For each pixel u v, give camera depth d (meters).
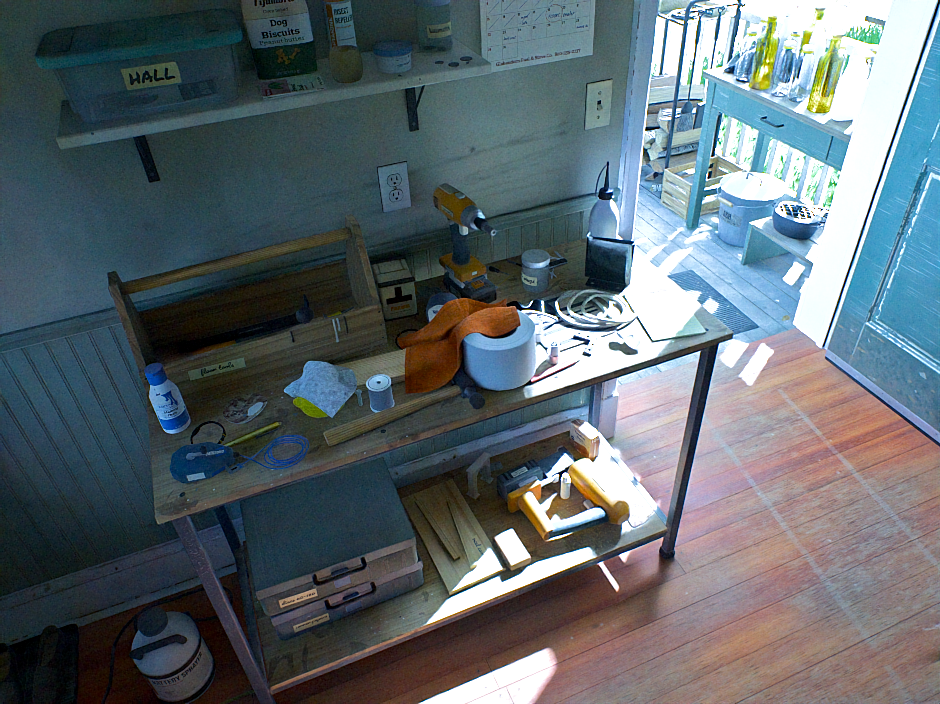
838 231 2.628
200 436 1.402
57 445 1.714
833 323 2.773
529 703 1.807
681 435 2.515
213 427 1.421
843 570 2.067
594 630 1.954
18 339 1.517
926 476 2.324
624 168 1.872
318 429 1.403
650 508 2.089
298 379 1.516
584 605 2.015
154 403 1.361
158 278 1.400
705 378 1.681
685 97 3.865
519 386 1.465
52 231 1.435
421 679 1.868
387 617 1.858
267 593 1.678
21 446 1.678
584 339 1.585
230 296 1.610
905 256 2.346
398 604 1.886
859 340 2.616
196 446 1.339
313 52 1.352
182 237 1.545
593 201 1.908
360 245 1.504
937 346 2.326
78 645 1.974
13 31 1.227
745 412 2.592
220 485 1.300
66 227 1.441
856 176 2.489
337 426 1.377
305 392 1.387
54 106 1.313
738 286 3.226
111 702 1.855
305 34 1.325
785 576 2.059
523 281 1.742
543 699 1.814
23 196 1.379
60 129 1.192
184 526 1.314
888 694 1.786
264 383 1.516
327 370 1.424
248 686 1.873
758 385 2.702
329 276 1.689
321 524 1.805
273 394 1.491
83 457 1.761
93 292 1.538
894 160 2.282
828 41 3.107
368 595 1.787
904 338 2.443
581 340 1.584
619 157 1.875
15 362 1.557
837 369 2.754
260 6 1.286
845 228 2.594
